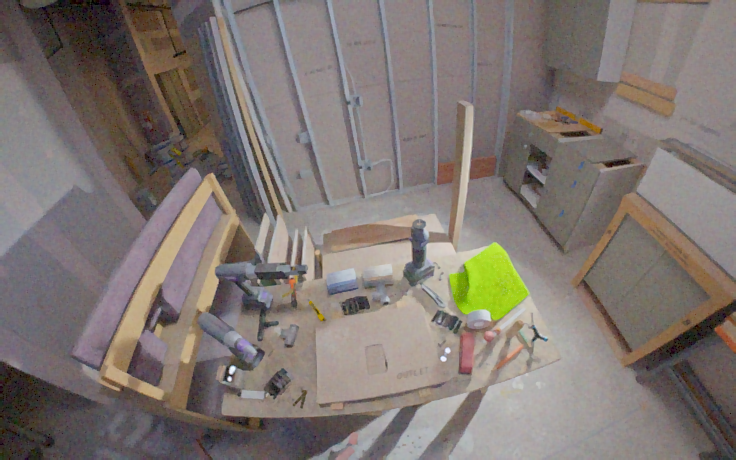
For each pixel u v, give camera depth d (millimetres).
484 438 1014
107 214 1786
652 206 898
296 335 886
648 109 1075
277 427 1231
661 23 751
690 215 672
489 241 2082
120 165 4473
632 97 1156
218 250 1289
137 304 706
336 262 1537
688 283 659
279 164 2429
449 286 941
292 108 2159
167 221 998
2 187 819
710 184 554
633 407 821
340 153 2522
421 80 2085
